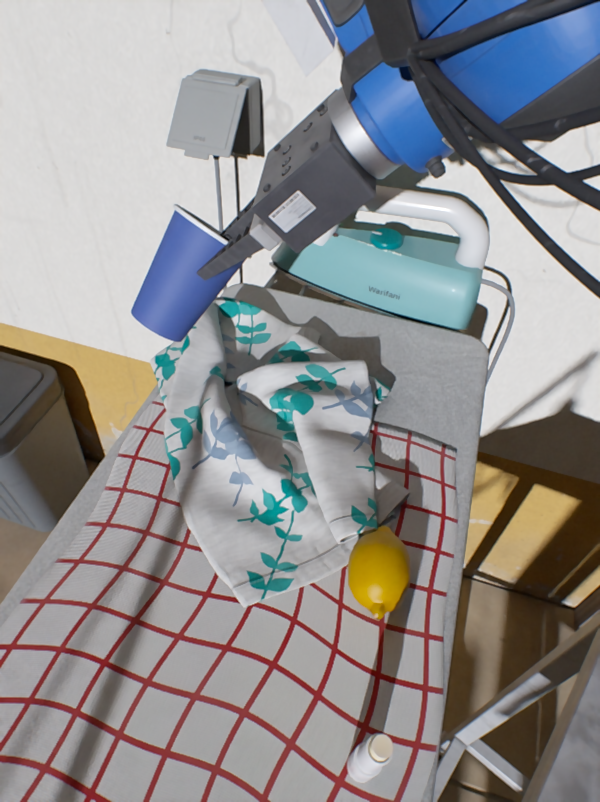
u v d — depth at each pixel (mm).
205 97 628
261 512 455
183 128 634
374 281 657
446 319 648
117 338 1108
